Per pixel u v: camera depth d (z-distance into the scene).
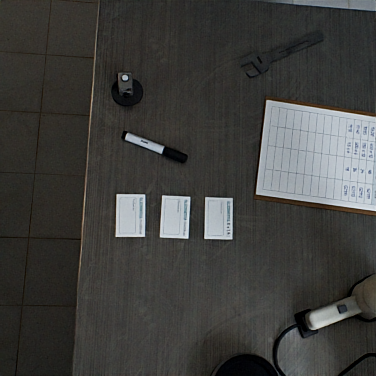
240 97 1.391
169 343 1.239
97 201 1.285
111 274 1.254
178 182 1.322
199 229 1.304
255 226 1.325
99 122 1.326
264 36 1.438
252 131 1.376
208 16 1.428
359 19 1.489
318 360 1.277
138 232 1.280
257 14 1.449
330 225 1.352
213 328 1.259
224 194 1.331
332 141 1.396
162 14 1.411
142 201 1.297
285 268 1.313
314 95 1.421
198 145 1.349
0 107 2.114
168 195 1.311
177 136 1.346
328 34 1.465
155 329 1.241
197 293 1.271
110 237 1.271
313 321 1.226
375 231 1.365
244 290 1.288
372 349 1.300
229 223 1.314
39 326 1.964
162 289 1.262
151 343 1.234
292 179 1.359
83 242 1.260
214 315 1.266
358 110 1.430
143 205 1.295
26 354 1.938
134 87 1.351
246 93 1.396
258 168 1.354
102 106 1.336
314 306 1.303
